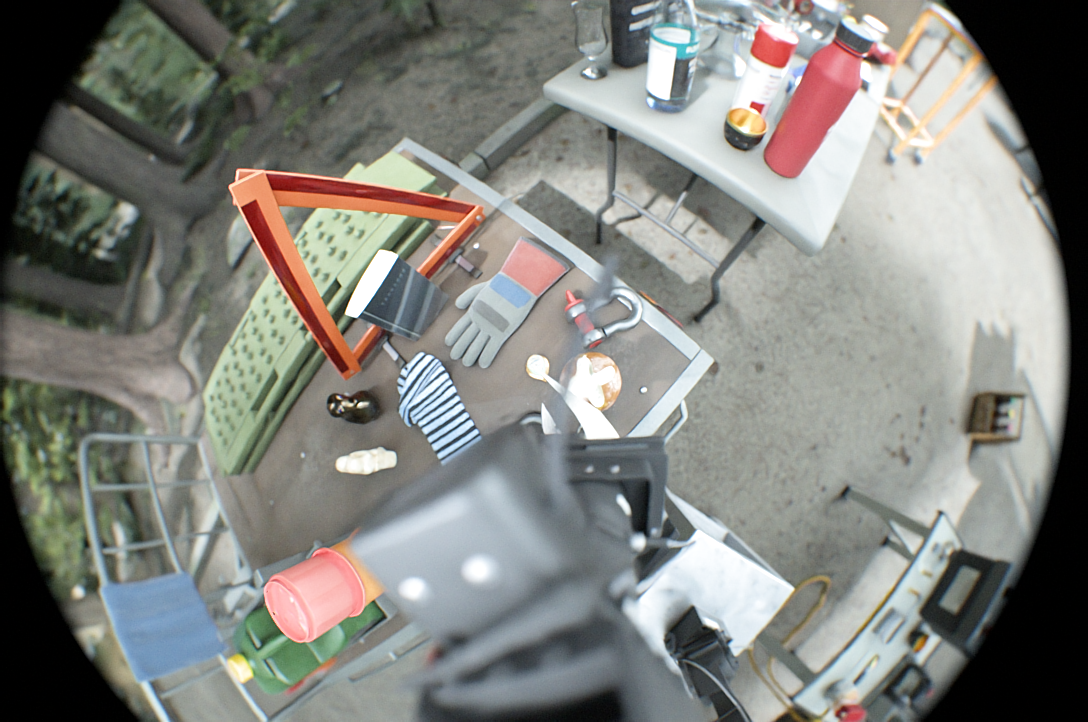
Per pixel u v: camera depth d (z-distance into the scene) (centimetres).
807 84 21.6
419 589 6.0
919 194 85.8
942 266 77.4
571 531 7.9
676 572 46.5
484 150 129.6
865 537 70.9
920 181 86.1
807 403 90.0
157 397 162.5
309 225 61.7
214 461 67.4
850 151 33.5
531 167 135.0
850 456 80.8
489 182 138.2
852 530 73.7
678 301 108.6
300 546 54.6
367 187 35.4
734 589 42.9
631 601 9.2
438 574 6.1
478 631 6.2
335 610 18.8
